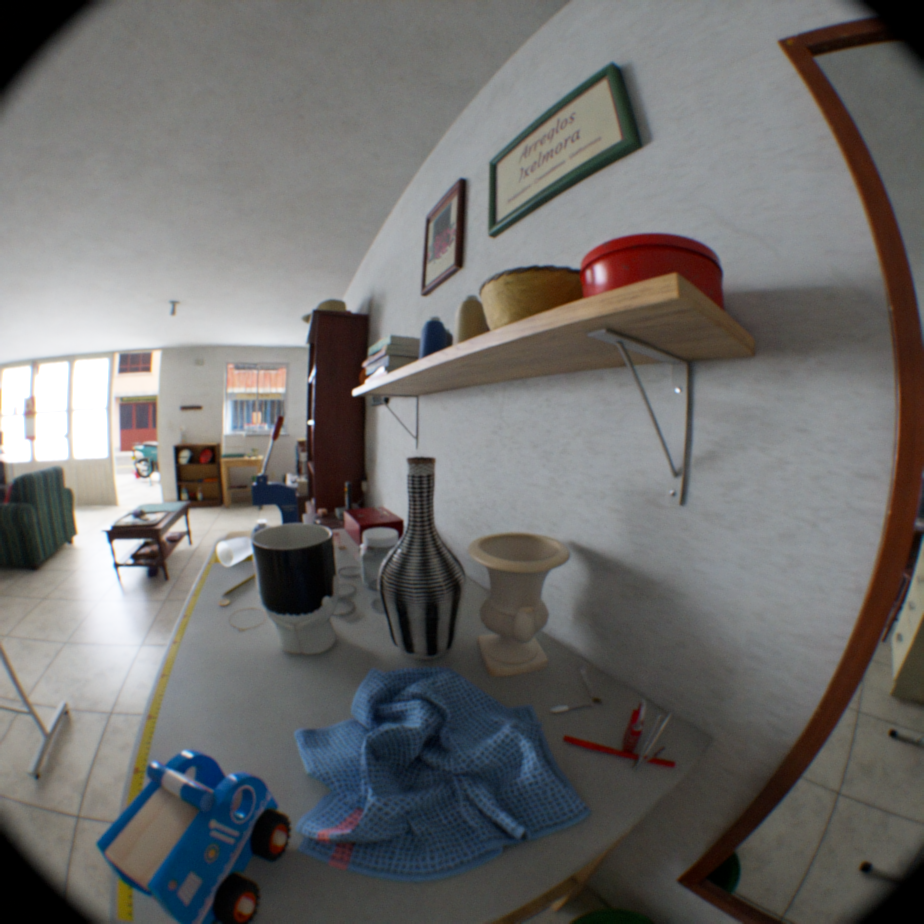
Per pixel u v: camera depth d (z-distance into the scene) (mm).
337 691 416
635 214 396
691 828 274
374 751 292
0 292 740
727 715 291
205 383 4013
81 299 1502
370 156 1046
